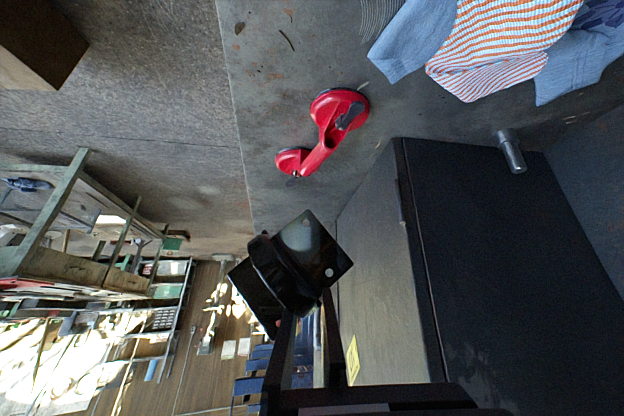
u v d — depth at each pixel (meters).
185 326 5.140
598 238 0.382
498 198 0.392
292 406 0.069
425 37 0.254
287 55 0.277
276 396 0.068
